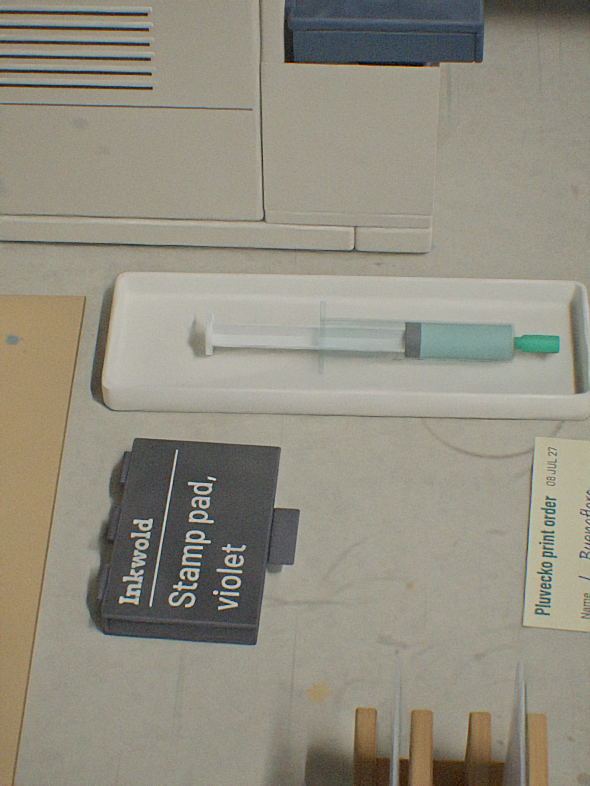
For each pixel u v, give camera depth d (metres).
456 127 1.062
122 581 0.842
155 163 0.958
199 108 0.933
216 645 0.838
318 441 0.913
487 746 0.752
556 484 0.893
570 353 0.945
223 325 0.934
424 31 0.895
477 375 0.936
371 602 0.852
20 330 0.959
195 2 0.892
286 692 0.821
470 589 0.856
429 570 0.863
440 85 1.086
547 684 0.822
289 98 0.927
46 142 0.953
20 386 0.934
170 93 0.928
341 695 0.820
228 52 0.910
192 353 0.947
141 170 0.962
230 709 0.816
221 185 0.965
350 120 0.934
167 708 0.816
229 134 0.943
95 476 0.901
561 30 1.118
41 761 0.800
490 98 1.078
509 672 0.827
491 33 1.117
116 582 0.842
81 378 0.941
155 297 0.972
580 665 0.828
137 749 0.803
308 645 0.837
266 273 0.988
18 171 0.966
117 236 0.992
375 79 0.916
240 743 0.805
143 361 0.944
